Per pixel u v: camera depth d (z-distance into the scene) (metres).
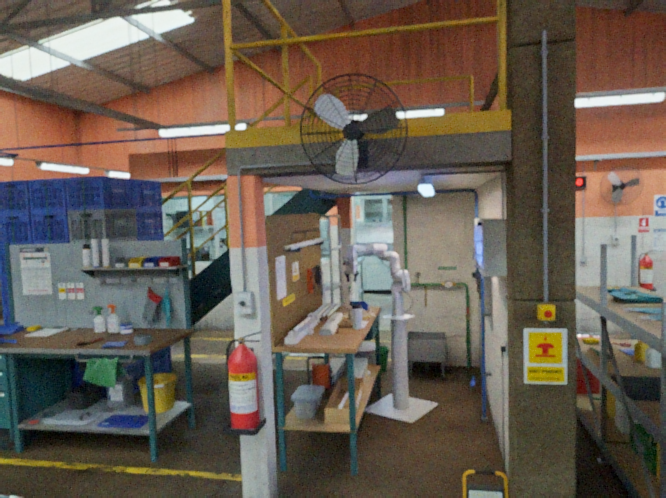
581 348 4.217
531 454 2.681
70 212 4.605
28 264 4.673
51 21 6.897
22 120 11.415
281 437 3.625
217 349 7.097
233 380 2.793
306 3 10.210
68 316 4.635
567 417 2.631
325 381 4.148
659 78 10.584
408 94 11.588
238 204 2.886
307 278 4.337
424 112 6.362
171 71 12.107
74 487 3.525
